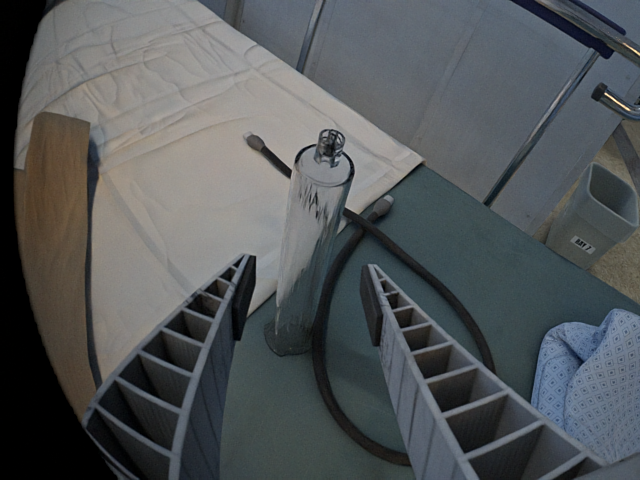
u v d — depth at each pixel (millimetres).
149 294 174
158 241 203
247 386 178
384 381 230
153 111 277
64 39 227
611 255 1912
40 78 166
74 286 125
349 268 287
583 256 1560
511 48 1174
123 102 258
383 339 88
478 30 1179
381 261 309
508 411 62
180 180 250
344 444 183
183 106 306
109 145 220
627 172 3010
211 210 250
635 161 3354
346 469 171
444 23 1203
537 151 1303
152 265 189
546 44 1135
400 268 313
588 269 1720
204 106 323
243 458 143
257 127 345
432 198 406
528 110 1250
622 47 387
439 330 84
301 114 397
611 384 255
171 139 270
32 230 102
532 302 358
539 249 429
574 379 250
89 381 92
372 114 1452
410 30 1250
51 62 193
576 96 1177
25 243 85
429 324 86
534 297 365
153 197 223
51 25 202
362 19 1285
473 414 58
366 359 236
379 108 1429
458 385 68
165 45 351
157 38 351
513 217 1452
